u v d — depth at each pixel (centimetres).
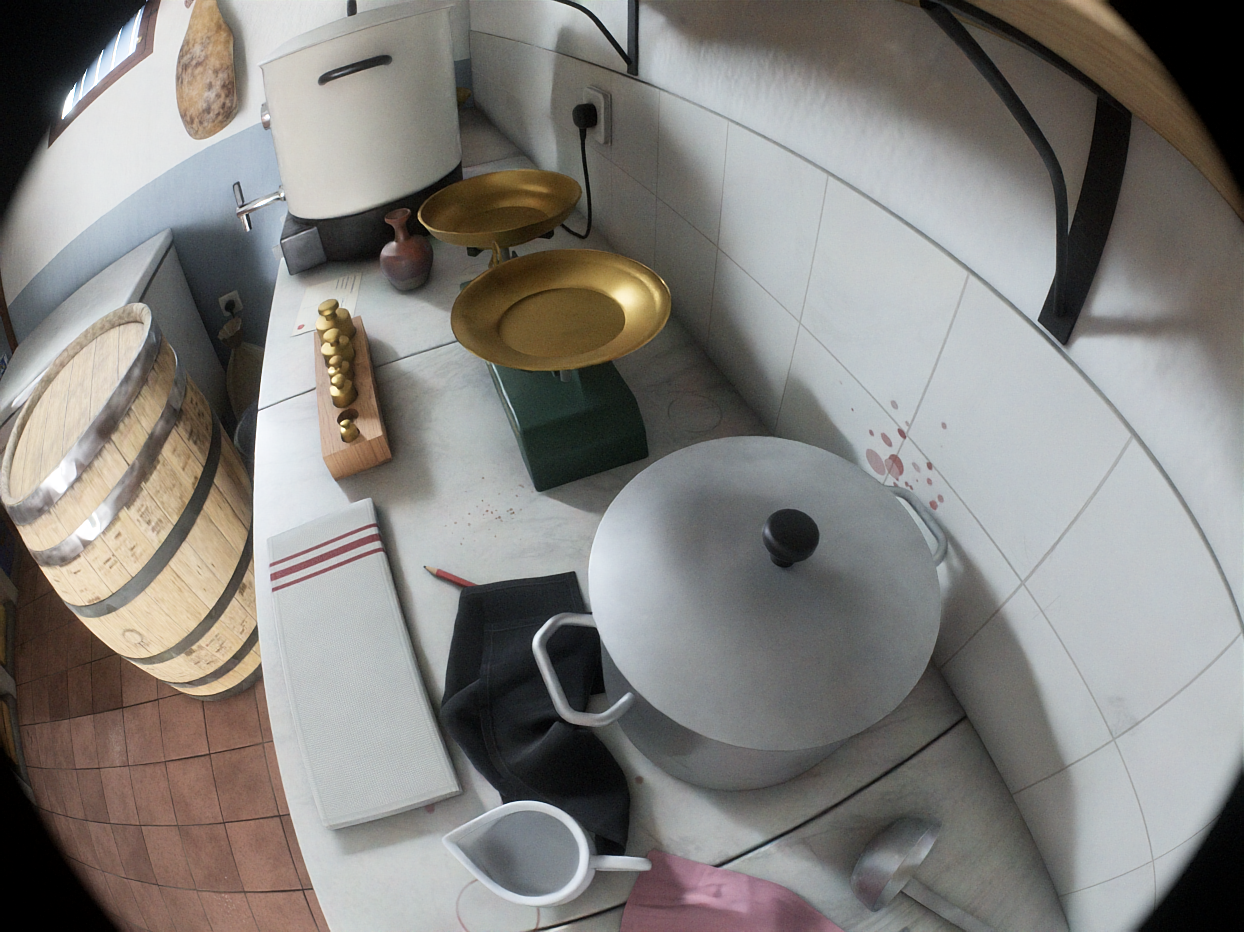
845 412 49.5
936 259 33.4
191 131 101.8
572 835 36.6
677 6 47.0
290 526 55.0
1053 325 26.3
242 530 112.4
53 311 109.7
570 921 36.1
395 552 53.4
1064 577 29.9
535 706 43.1
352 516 53.9
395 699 42.8
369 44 59.2
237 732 116.5
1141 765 21.8
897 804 38.1
